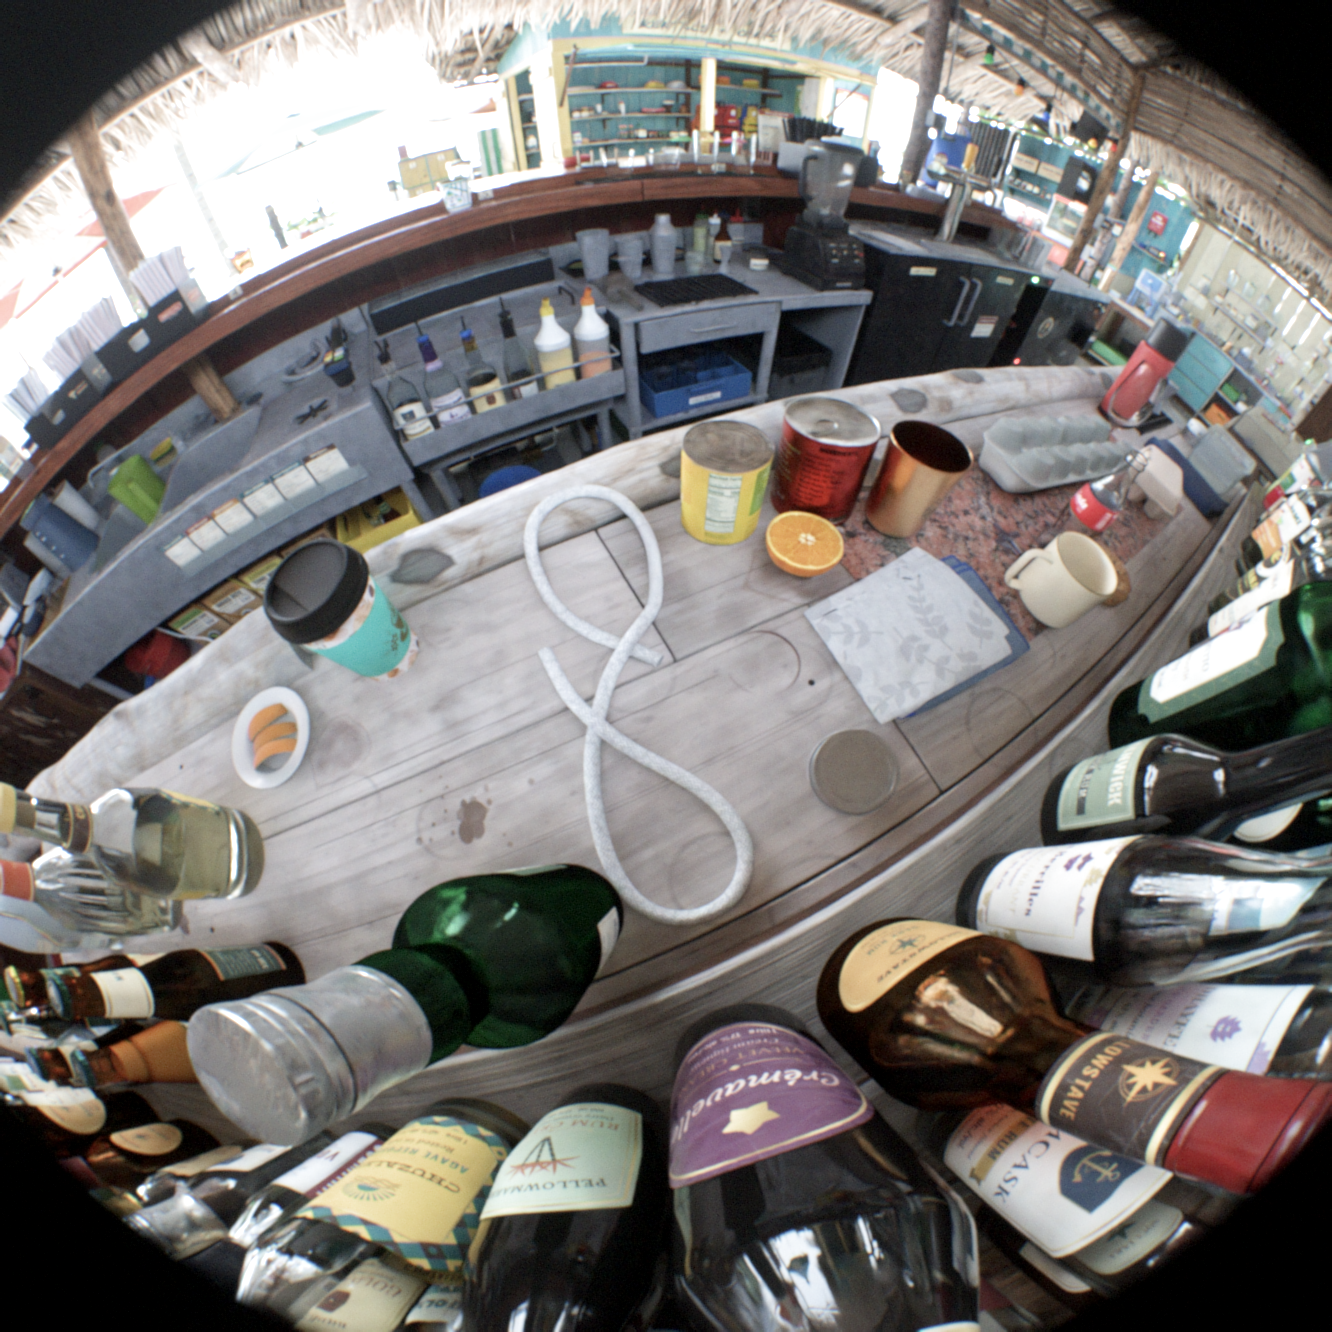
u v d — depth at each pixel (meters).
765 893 0.308
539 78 1.188
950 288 1.183
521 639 0.399
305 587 0.271
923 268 1.073
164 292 0.422
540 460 1.779
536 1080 0.195
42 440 0.401
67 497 0.618
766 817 0.333
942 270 1.096
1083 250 1.494
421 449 1.028
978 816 0.269
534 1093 0.191
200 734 0.342
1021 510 0.475
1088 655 0.391
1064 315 1.619
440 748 0.355
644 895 0.308
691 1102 0.128
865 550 0.439
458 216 0.686
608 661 0.390
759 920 0.299
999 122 2.117
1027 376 0.551
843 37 0.723
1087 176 1.008
